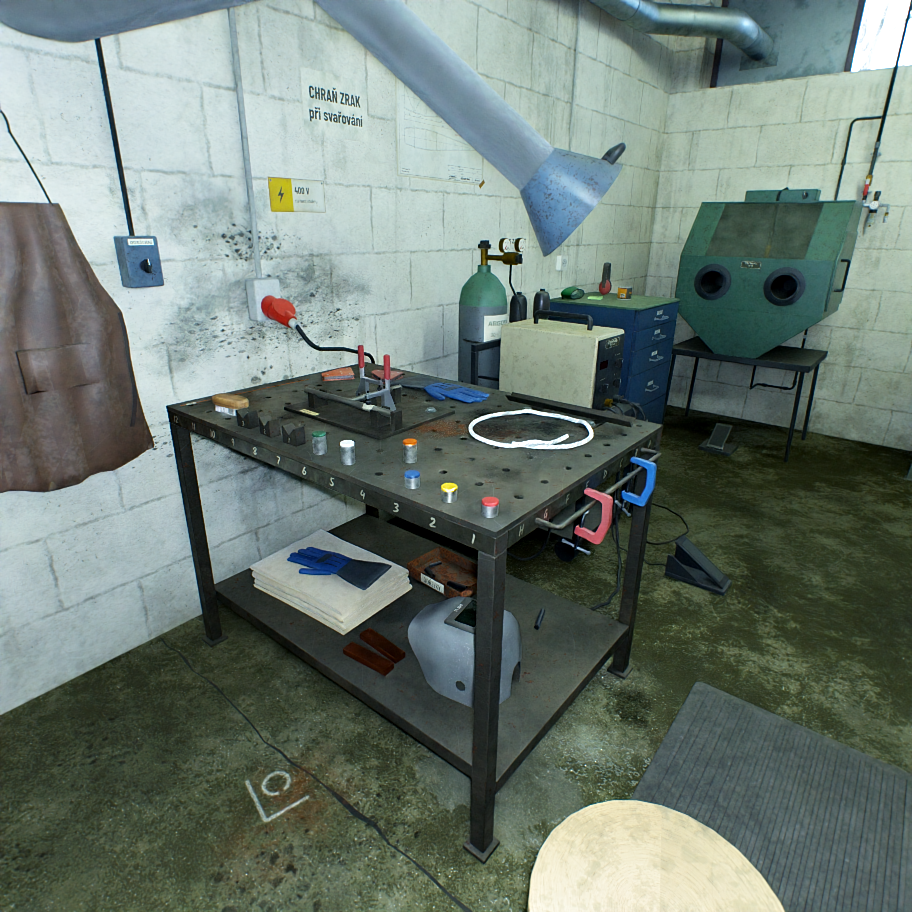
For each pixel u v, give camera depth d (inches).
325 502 100.37
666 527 113.07
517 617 73.90
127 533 75.05
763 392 171.98
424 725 57.82
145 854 53.61
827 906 49.95
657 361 141.60
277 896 50.41
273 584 75.88
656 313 133.89
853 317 153.47
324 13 79.24
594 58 132.21
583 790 60.22
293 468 55.63
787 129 151.29
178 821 56.59
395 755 63.90
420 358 110.54
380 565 77.19
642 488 66.46
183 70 67.45
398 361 106.13
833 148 146.52
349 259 92.20
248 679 74.24
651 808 34.86
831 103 144.38
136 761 62.81
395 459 54.16
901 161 139.27
